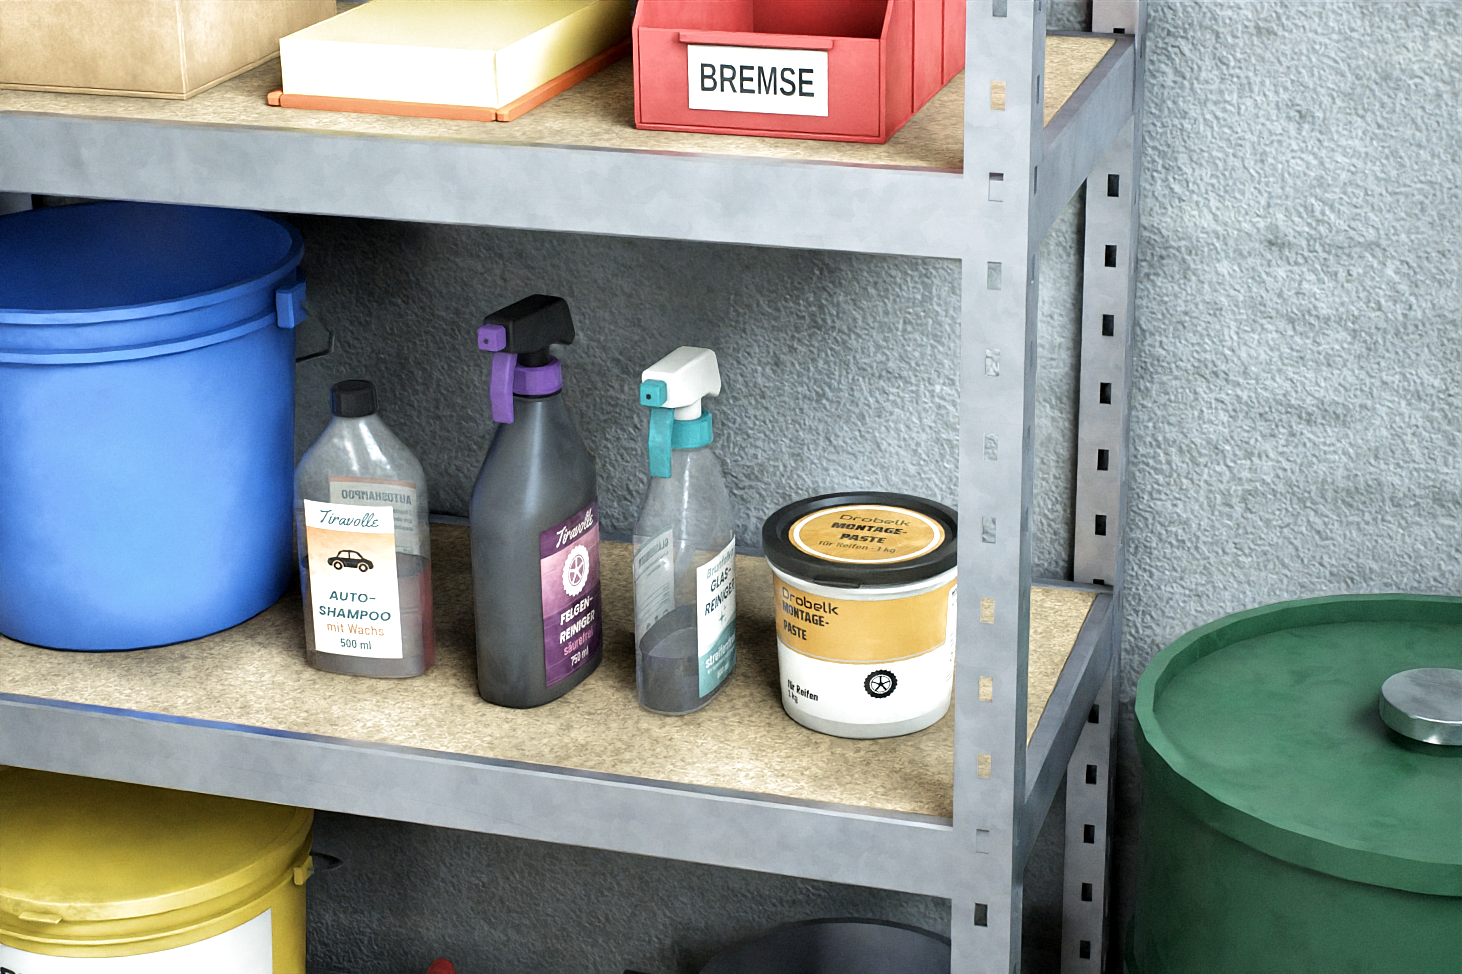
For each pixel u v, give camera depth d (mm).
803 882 2118
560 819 1681
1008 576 1528
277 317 1825
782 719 1741
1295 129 1794
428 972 2166
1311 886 1547
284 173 1578
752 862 1650
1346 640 1815
